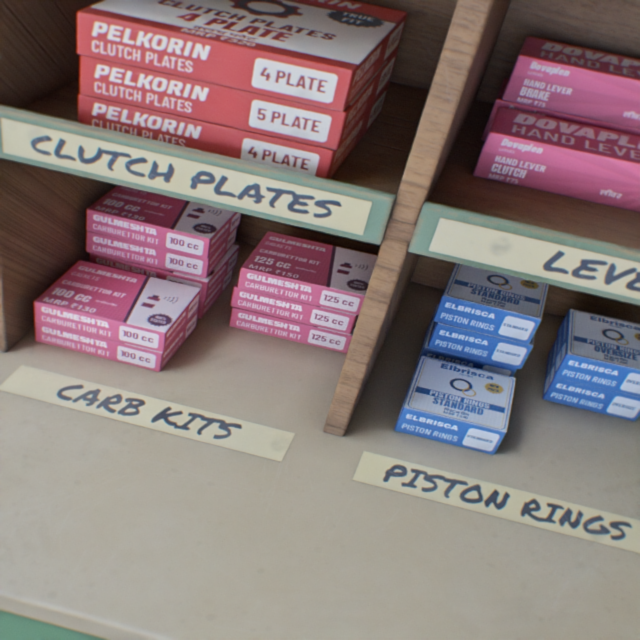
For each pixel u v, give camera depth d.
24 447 0.523
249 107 0.449
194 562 0.472
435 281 0.744
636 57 0.583
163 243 0.617
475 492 0.548
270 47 0.432
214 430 0.560
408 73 0.626
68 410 0.555
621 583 0.505
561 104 0.533
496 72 0.611
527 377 0.660
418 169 0.428
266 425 0.572
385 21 0.503
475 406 0.581
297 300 0.626
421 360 0.615
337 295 0.615
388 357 0.655
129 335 0.582
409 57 0.618
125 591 0.450
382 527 0.513
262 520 0.504
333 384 0.618
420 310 0.716
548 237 0.433
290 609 0.456
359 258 0.652
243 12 0.475
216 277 0.649
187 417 0.566
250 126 0.456
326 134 0.450
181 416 0.566
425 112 0.408
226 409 0.579
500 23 0.540
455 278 0.617
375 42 0.466
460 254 0.451
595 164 0.491
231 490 0.519
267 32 0.452
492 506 0.540
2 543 0.463
